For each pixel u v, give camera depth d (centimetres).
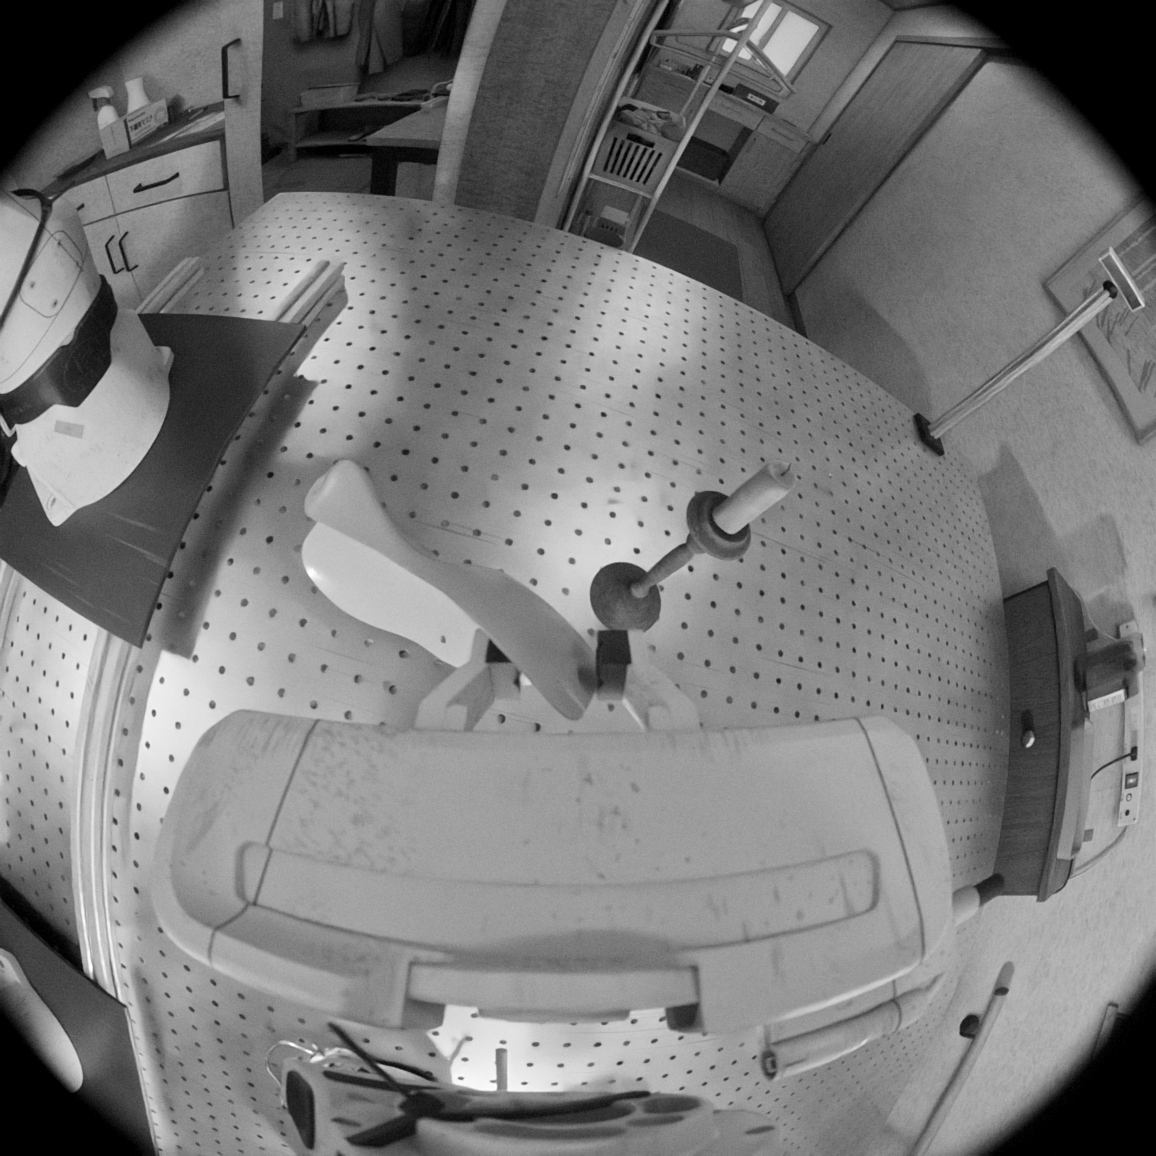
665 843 8.7
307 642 29.0
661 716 12.2
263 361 30.3
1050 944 28.1
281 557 30.1
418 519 33.8
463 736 10.8
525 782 9.8
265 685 27.3
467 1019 23.2
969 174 62.9
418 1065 20.4
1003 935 41.6
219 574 28.3
